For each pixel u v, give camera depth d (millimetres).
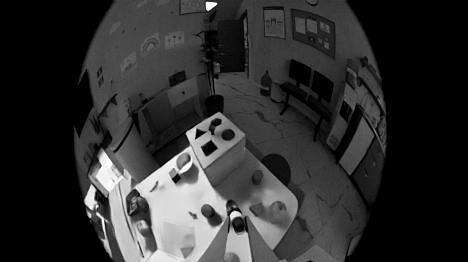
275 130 1262
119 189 462
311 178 702
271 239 179
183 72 949
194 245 173
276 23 1058
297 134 1175
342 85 447
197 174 371
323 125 1137
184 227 215
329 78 721
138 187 271
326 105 969
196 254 150
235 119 1464
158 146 1035
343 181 404
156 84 925
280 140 1135
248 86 2384
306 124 1311
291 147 1040
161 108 1111
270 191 304
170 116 1273
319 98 1023
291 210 231
